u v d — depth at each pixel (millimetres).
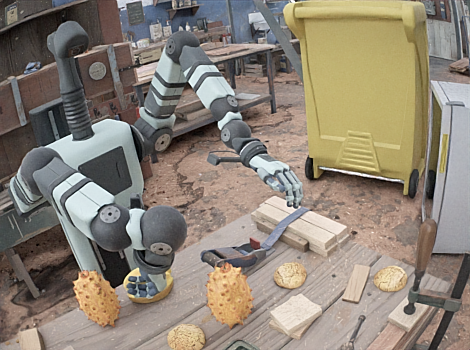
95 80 2096
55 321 710
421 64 2053
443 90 1690
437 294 515
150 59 5228
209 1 6454
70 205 513
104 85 2144
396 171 2307
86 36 804
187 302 747
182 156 3510
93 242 1177
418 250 499
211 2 6488
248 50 3756
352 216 2297
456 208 1661
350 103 2308
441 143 1554
